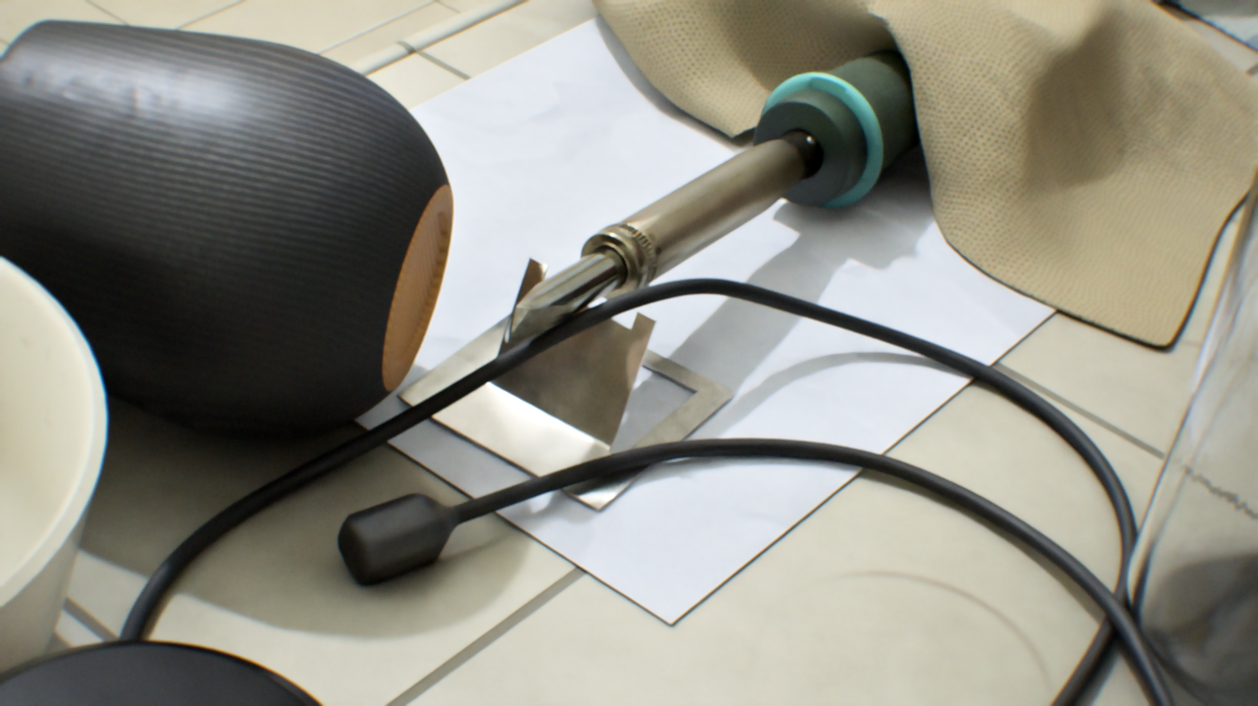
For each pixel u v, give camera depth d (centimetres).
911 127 58.2
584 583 45.9
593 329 49.0
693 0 60.3
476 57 62.3
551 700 43.1
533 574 45.9
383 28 243.7
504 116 59.8
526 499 46.9
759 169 53.5
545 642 44.4
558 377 49.5
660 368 51.6
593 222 56.3
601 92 61.4
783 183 54.3
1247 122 61.9
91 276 43.6
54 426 40.0
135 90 44.0
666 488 48.4
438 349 51.4
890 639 45.6
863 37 59.8
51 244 43.7
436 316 52.4
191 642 43.2
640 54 60.8
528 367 49.9
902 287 55.6
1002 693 44.7
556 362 49.5
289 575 45.0
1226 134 61.8
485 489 47.7
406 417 47.6
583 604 45.4
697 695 43.7
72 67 44.6
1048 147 58.5
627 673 44.0
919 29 57.8
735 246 56.2
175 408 45.2
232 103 43.7
